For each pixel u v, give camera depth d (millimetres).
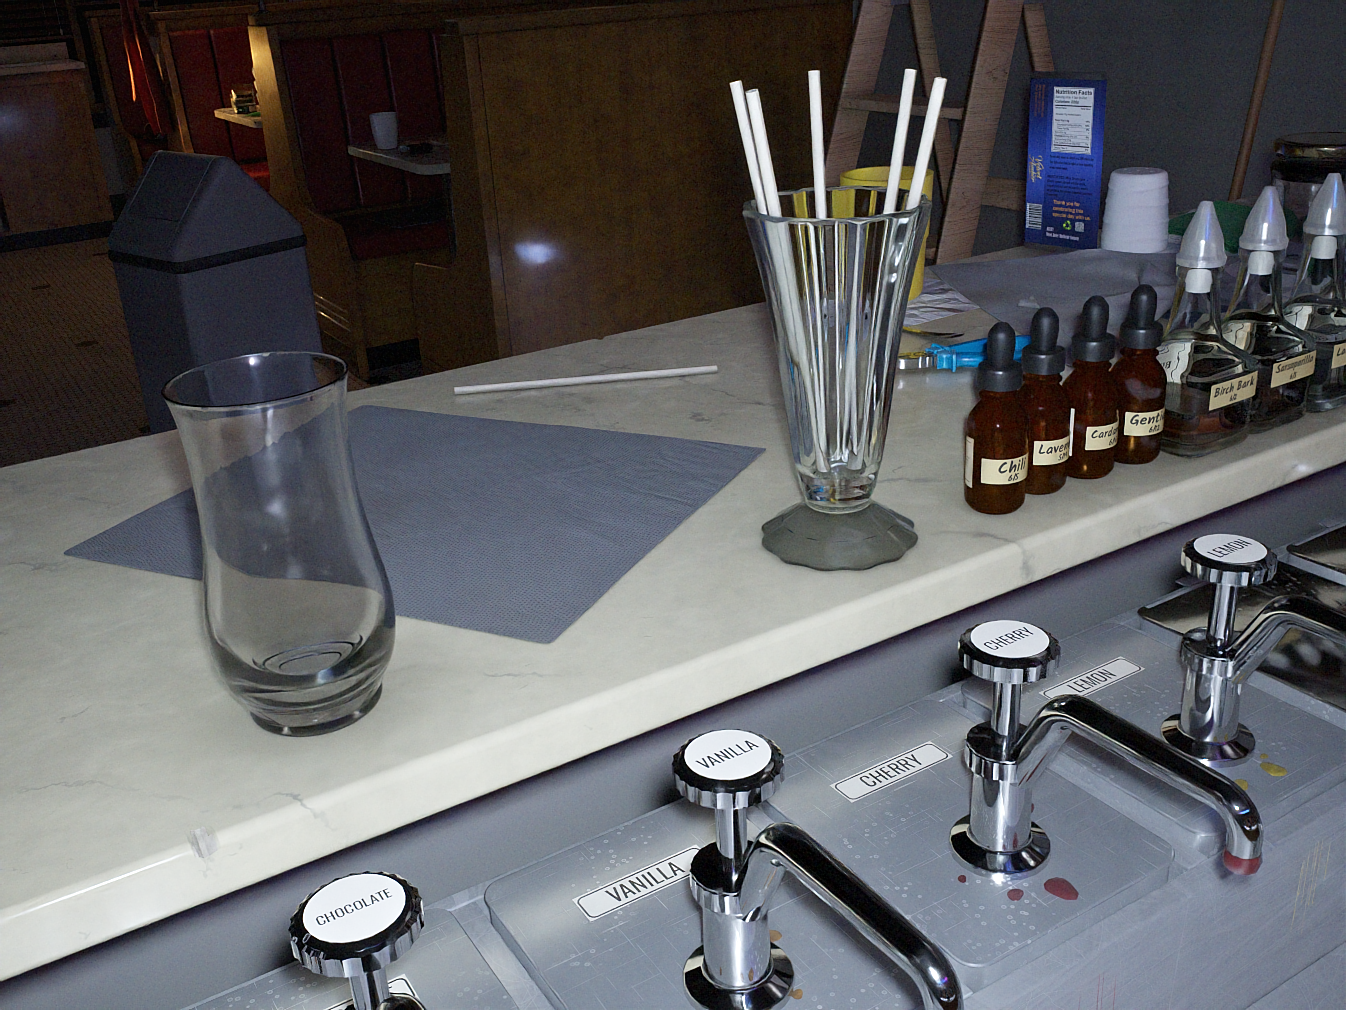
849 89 2593
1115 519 713
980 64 2291
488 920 530
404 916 377
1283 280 1136
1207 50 2598
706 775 432
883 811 570
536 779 959
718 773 432
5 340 5052
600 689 566
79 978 815
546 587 659
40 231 6837
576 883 537
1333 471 1411
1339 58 2374
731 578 659
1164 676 659
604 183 3223
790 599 634
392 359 4422
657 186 3305
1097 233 1250
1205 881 527
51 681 600
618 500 759
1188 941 529
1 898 458
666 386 957
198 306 3177
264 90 4407
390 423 911
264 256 3285
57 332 5124
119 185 7414
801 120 3476
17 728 563
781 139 3460
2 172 6610
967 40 3138
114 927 473
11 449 3842
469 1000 479
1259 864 427
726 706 1039
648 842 559
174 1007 857
